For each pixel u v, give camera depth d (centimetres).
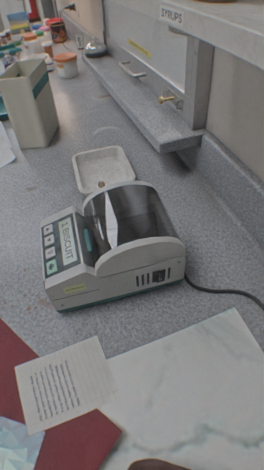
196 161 63.8
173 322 42.7
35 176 67.4
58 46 142.6
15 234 55.6
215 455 30.9
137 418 34.2
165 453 31.4
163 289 46.4
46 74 71.1
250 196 48.9
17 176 67.8
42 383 37.2
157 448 31.8
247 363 37.9
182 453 31.3
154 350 39.9
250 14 17.7
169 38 56.7
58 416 34.4
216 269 48.4
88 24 119.7
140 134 77.2
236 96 46.9
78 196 61.9
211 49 47.5
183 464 30.5
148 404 35.2
